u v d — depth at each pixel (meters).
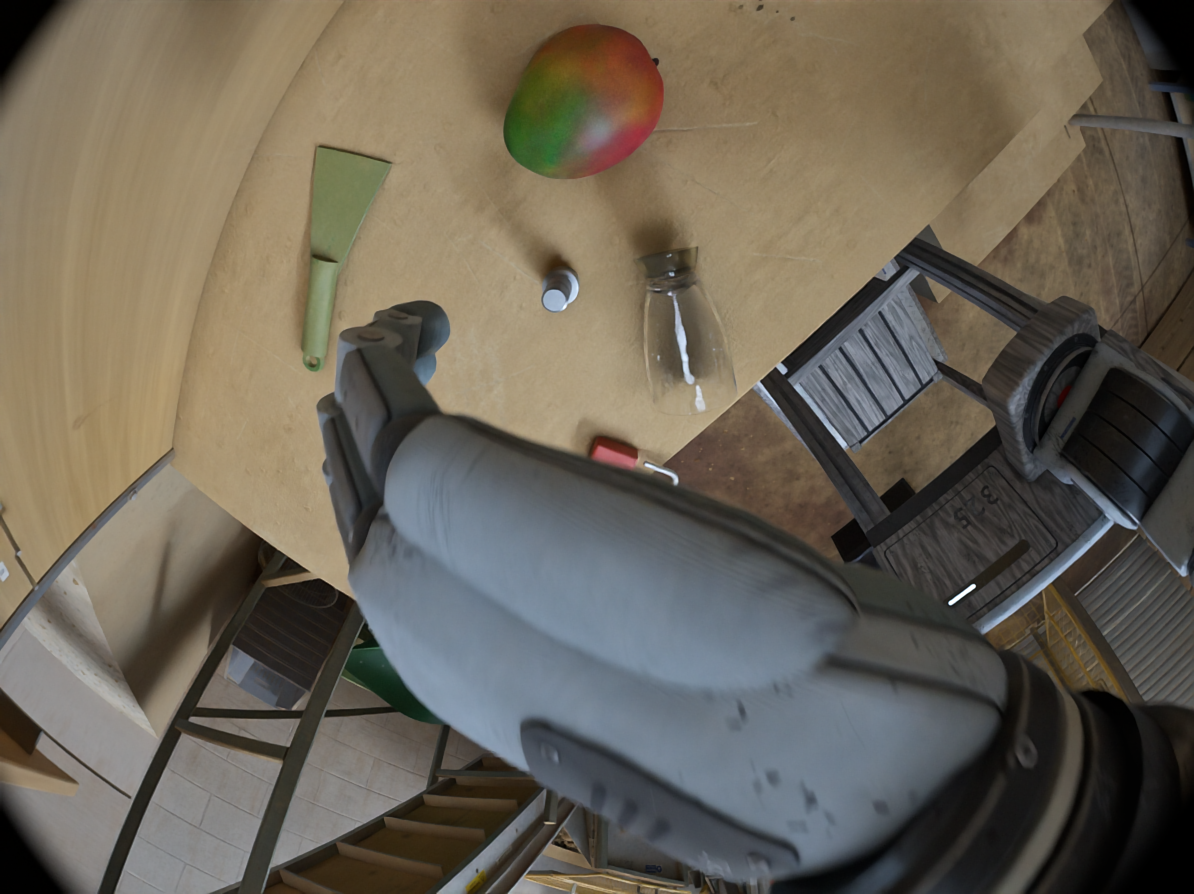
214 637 1.682
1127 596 1.723
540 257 0.355
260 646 1.428
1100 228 0.905
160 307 0.299
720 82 0.271
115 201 0.170
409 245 0.348
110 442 0.313
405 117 0.288
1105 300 1.052
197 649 1.388
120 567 0.499
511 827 1.223
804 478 1.567
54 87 0.067
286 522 0.534
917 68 0.237
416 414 0.063
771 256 0.346
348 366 0.073
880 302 0.793
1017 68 0.207
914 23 0.213
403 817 1.309
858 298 0.947
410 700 1.584
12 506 0.172
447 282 0.367
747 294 0.366
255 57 0.198
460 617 0.054
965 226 0.737
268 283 0.361
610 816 0.056
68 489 0.258
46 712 0.745
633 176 0.318
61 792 0.118
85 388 0.238
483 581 0.051
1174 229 0.768
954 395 1.354
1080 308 0.264
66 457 0.241
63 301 0.168
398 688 1.542
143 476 0.415
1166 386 0.171
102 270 0.196
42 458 0.204
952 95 0.243
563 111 0.227
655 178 0.318
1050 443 0.313
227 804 1.203
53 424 0.207
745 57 0.258
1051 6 0.285
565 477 0.051
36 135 0.075
